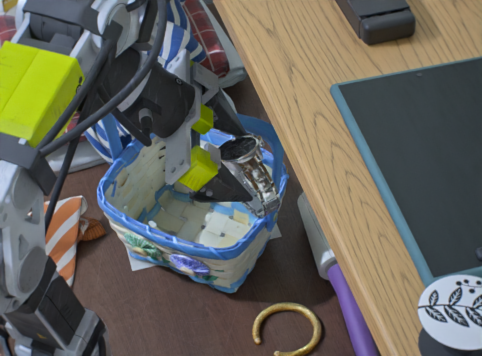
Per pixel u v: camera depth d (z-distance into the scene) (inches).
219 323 45.76
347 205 26.43
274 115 29.26
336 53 30.80
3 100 30.94
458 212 25.57
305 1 32.72
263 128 41.01
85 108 33.28
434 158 26.94
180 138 36.16
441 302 22.58
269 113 29.83
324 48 30.99
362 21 30.71
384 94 28.81
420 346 23.15
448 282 22.97
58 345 36.41
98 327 37.38
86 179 52.49
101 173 52.74
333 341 44.79
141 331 45.62
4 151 29.55
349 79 29.93
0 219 29.24
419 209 25.70
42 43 32.08
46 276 33.49
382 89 28.97
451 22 31.68
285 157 52.98
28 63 31.57
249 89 56.86
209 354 44.60
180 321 45.93
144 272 48.01
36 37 32.86
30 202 30.46
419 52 30.69
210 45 55.22
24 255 31.04
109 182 45.97
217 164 35.59
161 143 48.55
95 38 32.01
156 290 47.23
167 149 36.55
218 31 58.09
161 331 45.58
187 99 36.57
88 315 36.85
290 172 52.20
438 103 28.46
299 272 47.62
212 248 43.10
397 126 27.87
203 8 57.81
